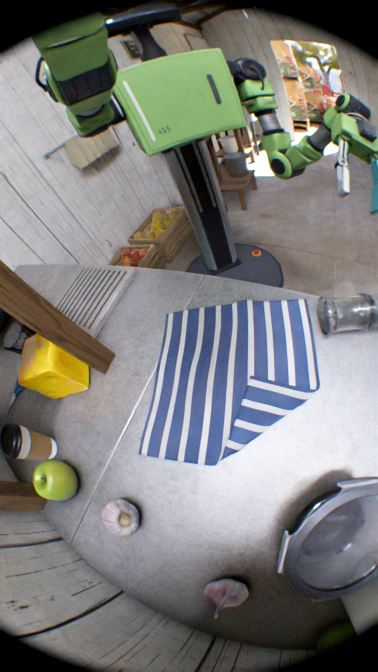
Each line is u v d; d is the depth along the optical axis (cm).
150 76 23.5
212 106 33.2
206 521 23.2
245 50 101.2
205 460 27.3
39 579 13.0
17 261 97.1
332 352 28.1
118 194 141.3
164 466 28.8
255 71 23.7
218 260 103.8
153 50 17.9
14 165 69.5
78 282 55.3
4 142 55.7
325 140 29.6
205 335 36.4
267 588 14.9
